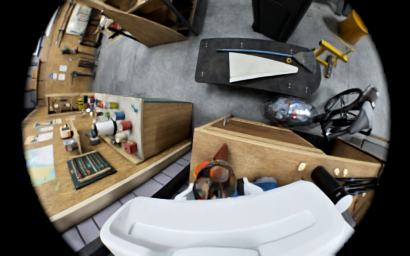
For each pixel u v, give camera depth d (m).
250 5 1.069
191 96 1.574
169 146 1.227
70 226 0.167
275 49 0.841
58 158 0.441
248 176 0.415
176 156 1.163
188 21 1.175
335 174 0.258
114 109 0.943
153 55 1.765
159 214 0.077
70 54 2.024
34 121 0.606
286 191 0.077
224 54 1.030
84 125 1.232
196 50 1.461
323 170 0.264
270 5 0.598
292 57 0.775
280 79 0.872
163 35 1.359
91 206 0.327
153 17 1.169
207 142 0.464
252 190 0.108
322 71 0.885
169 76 1.676
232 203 0.083
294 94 0.839
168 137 1.184
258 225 0.054
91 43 2.679
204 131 0.463
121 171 0.664
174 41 1.558
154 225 0.063
